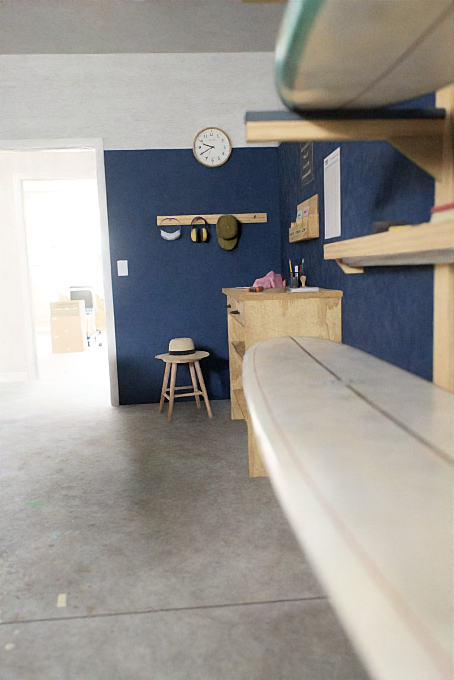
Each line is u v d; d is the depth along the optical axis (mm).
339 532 694
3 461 3166
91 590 1834
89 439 3530
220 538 2158
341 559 641
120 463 3059
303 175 3433
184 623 1644
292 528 2219
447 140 1498
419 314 1816
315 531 721
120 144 4188
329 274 2928
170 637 1583
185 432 3606
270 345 2118
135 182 4230
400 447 981
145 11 3465
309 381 1545
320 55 996
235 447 3262
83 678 1434
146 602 1756
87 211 10516
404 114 1485
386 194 2060
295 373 1651
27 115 4112
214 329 4412
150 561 2005
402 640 493
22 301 5558
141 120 4179
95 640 1582
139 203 4251
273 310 2692
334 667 1440
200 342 4416
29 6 3347
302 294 2679
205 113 4208
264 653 1503
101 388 5112
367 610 548
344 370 1666
